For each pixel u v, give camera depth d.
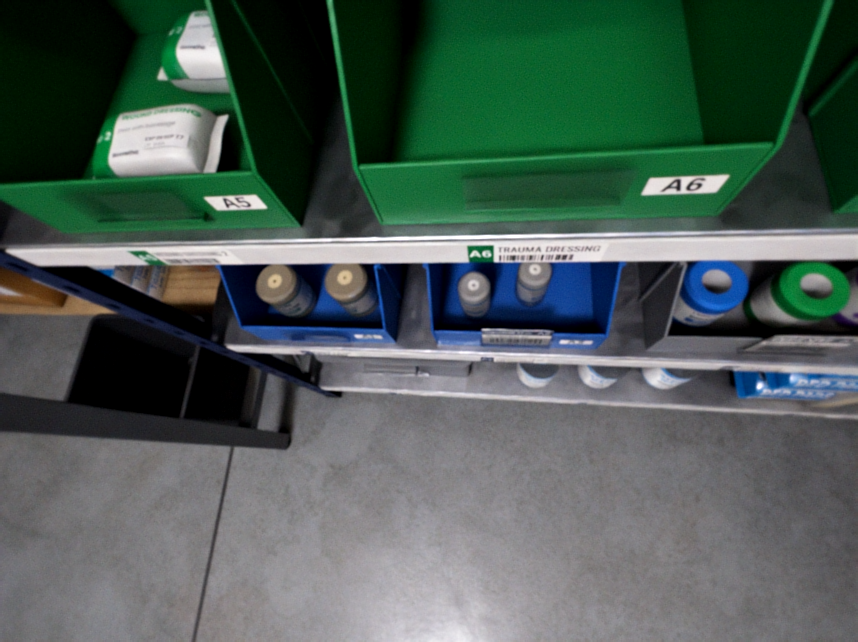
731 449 0.891
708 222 0.239
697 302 0.443
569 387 0.855
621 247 0.254
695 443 0.906
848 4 0.220
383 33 0.266
